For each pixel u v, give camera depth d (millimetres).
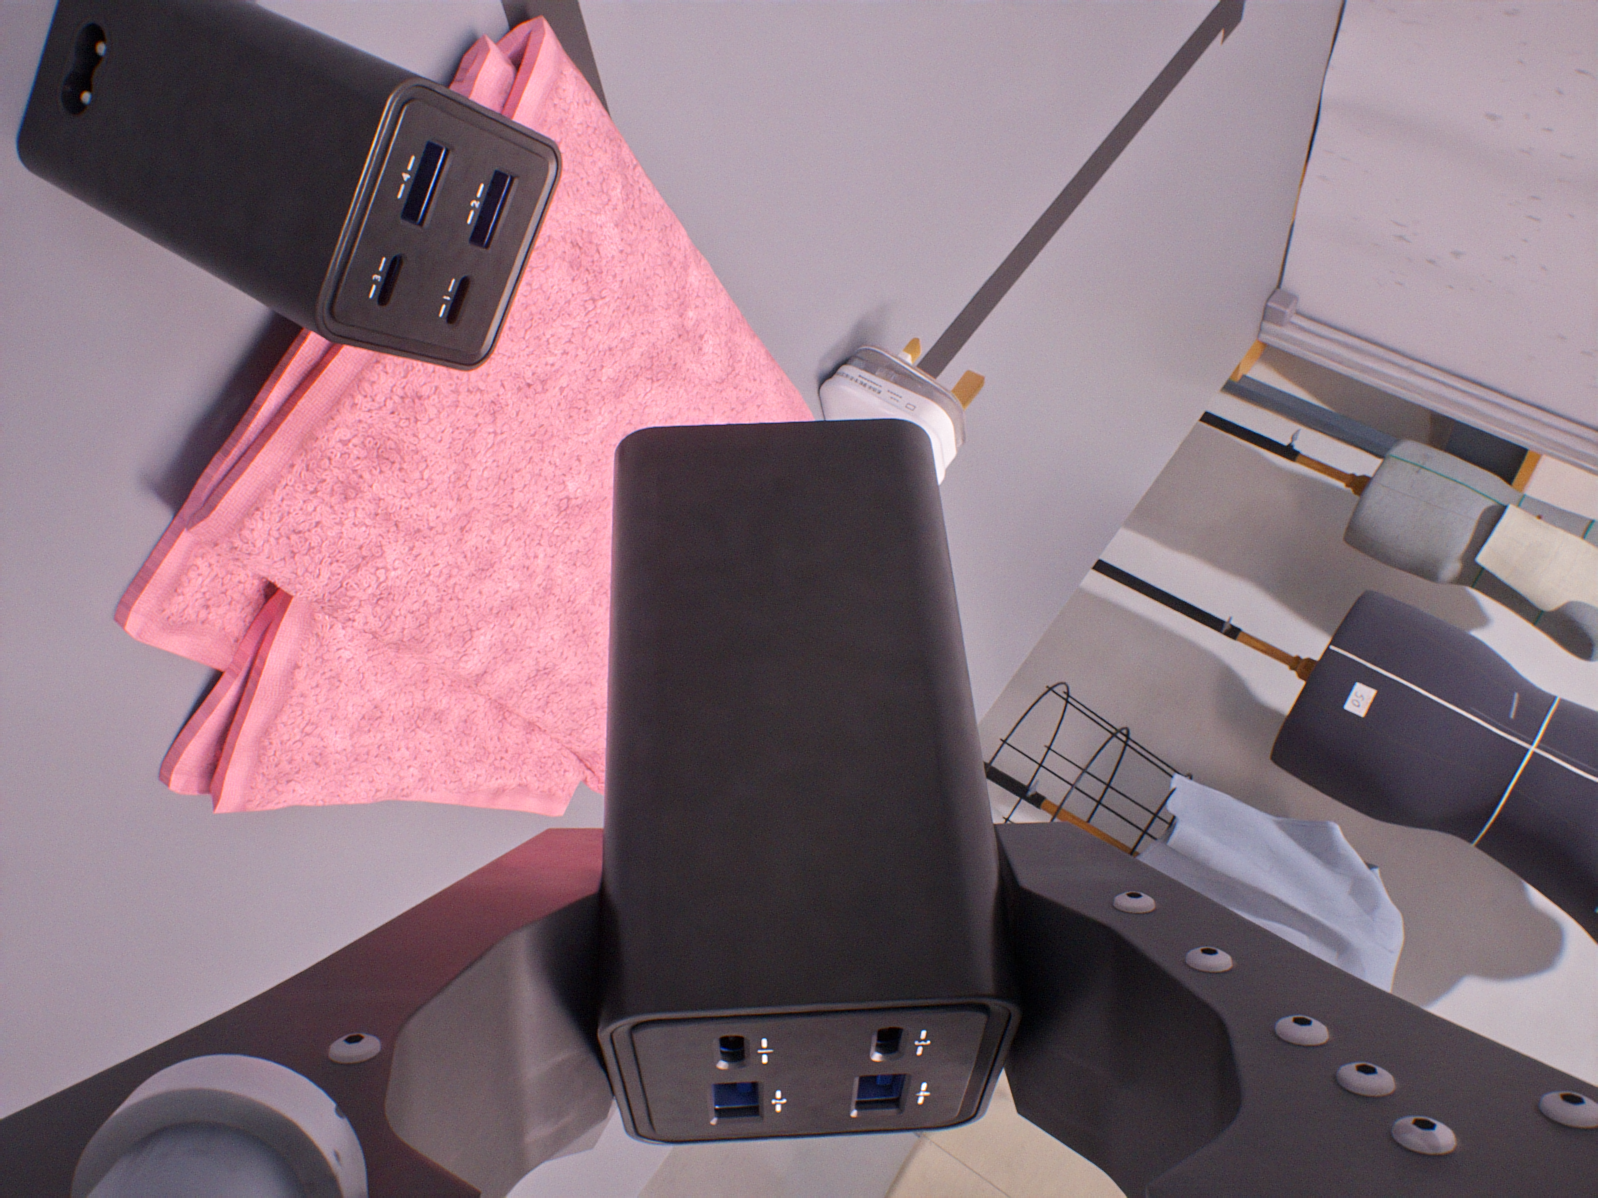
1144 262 762
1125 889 141
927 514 171
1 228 245
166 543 304
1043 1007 141
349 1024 114
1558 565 2552
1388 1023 111
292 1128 80
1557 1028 2528
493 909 138
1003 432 706
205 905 375
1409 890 2689
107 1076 106
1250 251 931
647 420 380
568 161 321
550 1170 672
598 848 156
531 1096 137
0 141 238
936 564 167
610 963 137
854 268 502
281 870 394
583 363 344
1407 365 1010
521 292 316
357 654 348
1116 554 3155
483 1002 128
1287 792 2821
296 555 306
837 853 142
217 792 341
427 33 300
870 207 491
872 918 138
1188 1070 119
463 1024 124
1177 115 698
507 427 331
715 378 400
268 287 214
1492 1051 107
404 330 226
